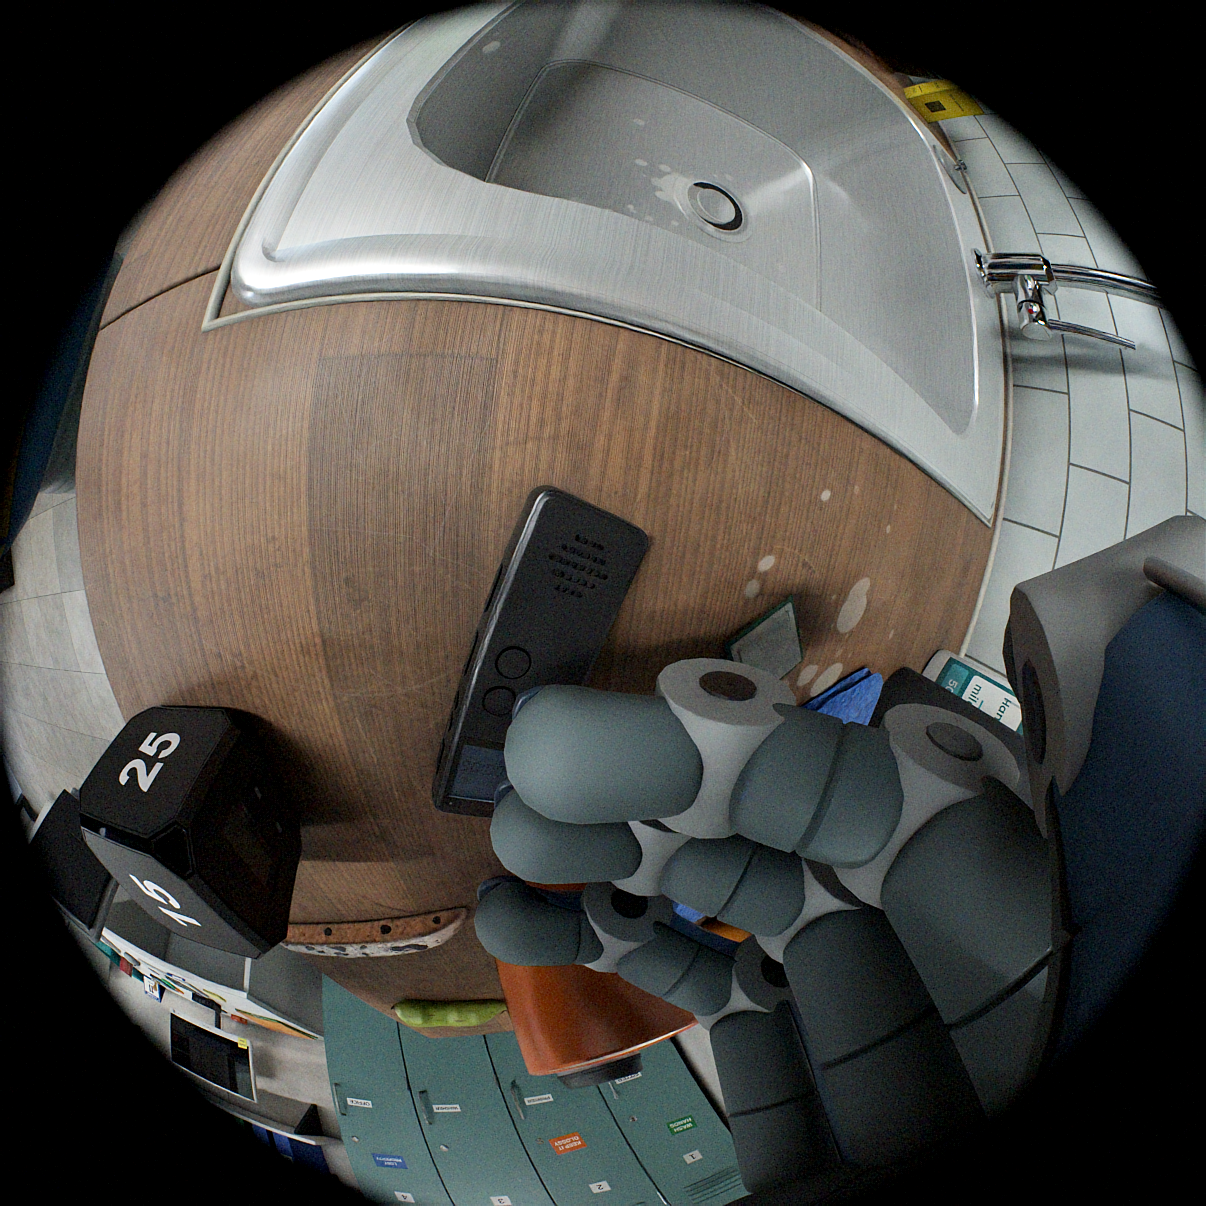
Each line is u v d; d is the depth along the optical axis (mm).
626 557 94
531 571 86
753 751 51
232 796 57
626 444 96
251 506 62
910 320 186
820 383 106
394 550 83
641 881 72
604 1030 74
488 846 132
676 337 88
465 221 53
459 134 56
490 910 68
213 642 66
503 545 94
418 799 112
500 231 58
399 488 78
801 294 255
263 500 63
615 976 94
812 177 186
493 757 103
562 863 64
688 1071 612
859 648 181
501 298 67
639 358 87
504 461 86
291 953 699
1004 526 234
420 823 116
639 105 114
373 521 78
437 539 87
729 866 62
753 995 53
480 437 82
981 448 180
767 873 60
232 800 56
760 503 120
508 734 55
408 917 132
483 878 139
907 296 178
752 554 126
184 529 53
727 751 51
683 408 98
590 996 86
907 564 176
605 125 125
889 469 142
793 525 129
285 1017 405
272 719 82
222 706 72
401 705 98
